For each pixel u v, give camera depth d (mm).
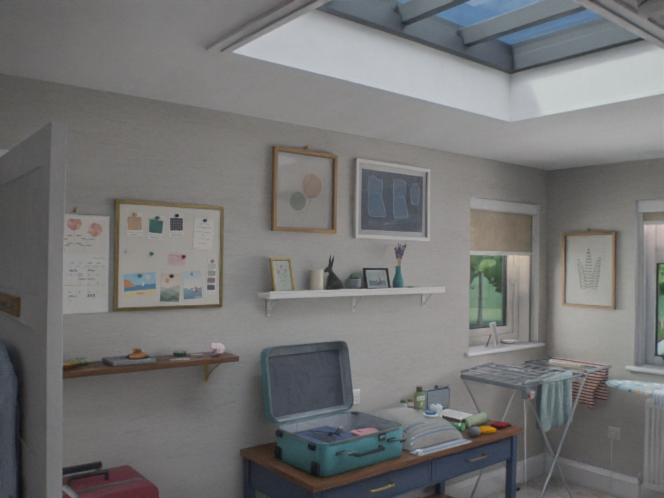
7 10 1756
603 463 4376
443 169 4016
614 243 4329
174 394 2847
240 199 3069
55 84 2515
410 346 3823
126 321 2706
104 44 2055
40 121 2480
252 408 3111
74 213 2567
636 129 3245
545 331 4763
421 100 2667
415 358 3851
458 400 4112
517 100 3033
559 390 3990
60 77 2441
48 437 1552
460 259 4122
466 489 4141
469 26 2744
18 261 1887
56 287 1568
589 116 2982
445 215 4028
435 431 3145
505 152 4037
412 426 3120
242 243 3076
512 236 4576
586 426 4490
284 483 2776
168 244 2818
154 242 2776
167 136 2827
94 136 2618
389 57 2542
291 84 2527
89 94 2603
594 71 2712
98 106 2628
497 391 4380
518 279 4831
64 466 2535
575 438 4557
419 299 3874
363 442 2796
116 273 2662
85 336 2594
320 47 2316
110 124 2661
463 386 4144
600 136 3453
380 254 3664
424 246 3902
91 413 2608
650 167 4158
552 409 3956
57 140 1568
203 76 2424
